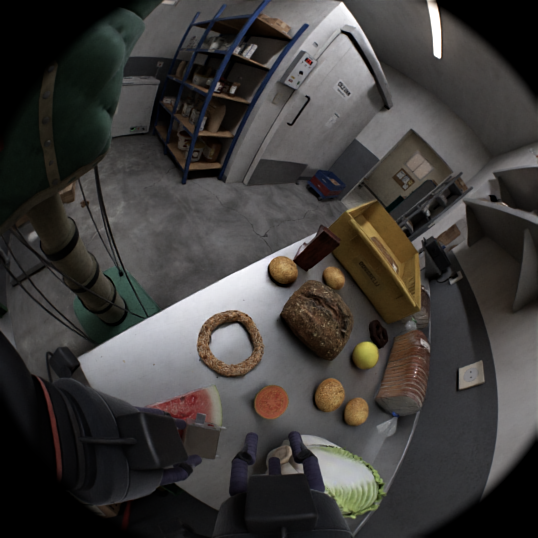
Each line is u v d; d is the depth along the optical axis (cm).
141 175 136.4
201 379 23.4
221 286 33.8
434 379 37.6
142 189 130.2
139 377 18.5
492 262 47.7
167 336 24.2
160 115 195.6
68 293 62.8
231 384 25.2
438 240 214.5
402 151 462.9
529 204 26.3
